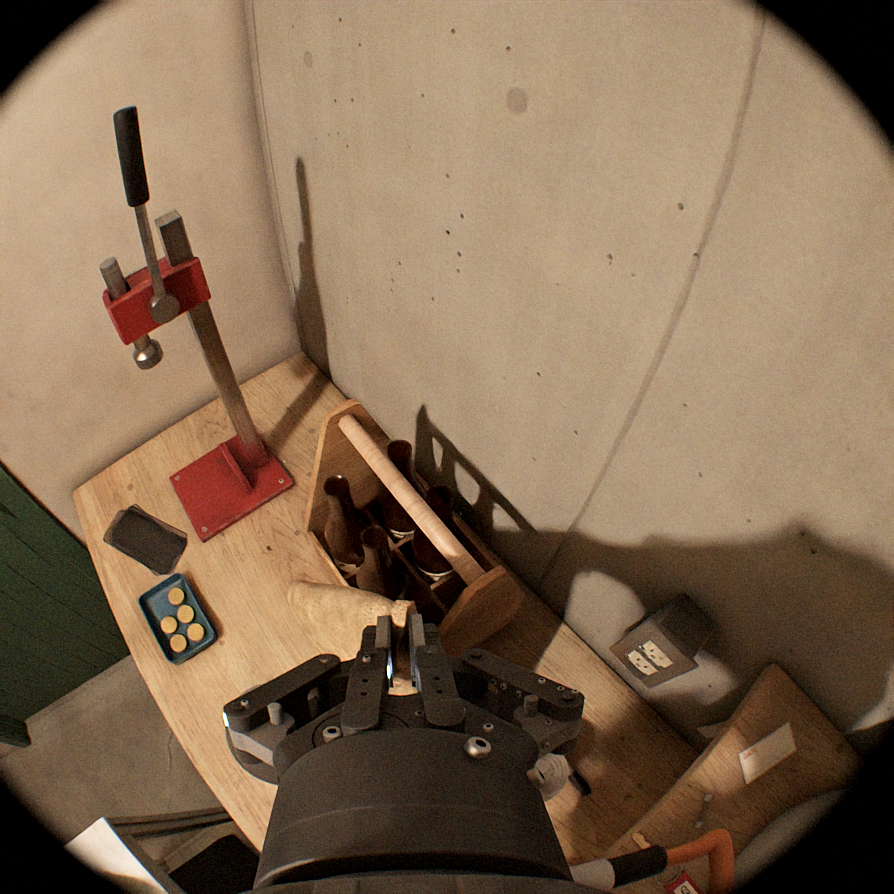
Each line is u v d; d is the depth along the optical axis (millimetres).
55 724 1180
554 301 375
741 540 329
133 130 314
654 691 557
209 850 850
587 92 237
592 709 587
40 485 718
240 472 761
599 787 515
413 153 399
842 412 212
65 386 657
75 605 1071
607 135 248
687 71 178
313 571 712
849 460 219
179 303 503
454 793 85
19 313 520
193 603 667
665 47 176
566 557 573
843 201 152
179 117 510
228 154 606
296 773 100
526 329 421
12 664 977
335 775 92
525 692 163
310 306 818
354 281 635
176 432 859
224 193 650
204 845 923
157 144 518
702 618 399
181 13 383
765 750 286
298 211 655
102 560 699
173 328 751
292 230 709
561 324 383
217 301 780
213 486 779
